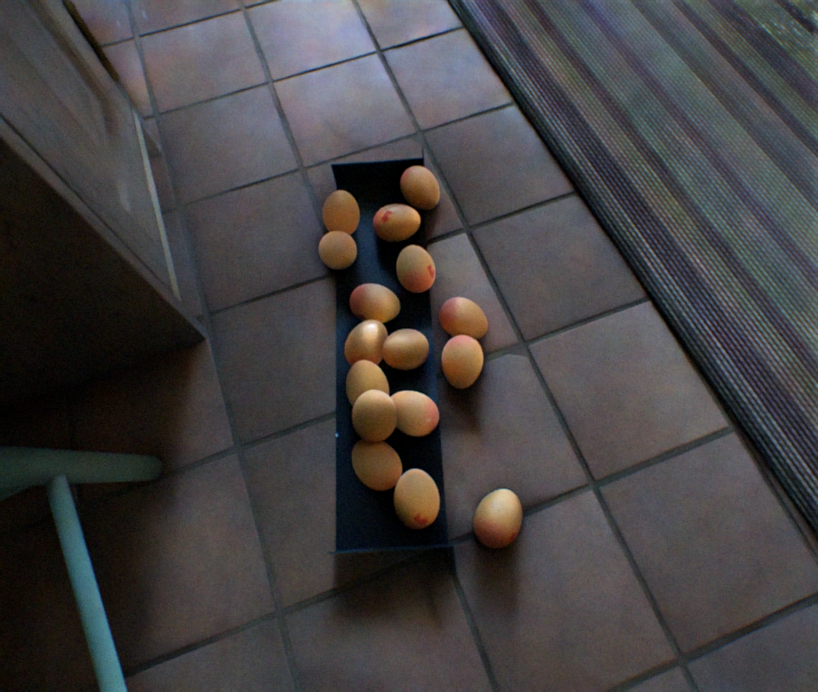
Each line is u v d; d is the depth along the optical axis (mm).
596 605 479
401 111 711
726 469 523
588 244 626
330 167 677
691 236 619
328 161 684
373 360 541
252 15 789
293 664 468
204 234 642
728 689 452
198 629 478
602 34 749
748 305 583
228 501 521
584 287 604
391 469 490
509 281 609
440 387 562
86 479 426
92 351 527
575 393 556
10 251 378
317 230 641
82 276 427
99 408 560
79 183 388
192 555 502
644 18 760
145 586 493
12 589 494
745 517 505
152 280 473
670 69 721
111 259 421
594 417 546
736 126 681
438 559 497
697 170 655
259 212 653
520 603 481
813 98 696
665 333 580
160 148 695
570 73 722
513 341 580
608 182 651
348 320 592
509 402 554
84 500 525
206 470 533
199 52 762
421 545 499
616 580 487
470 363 527
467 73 735
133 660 470
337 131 700
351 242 585
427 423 506
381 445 500
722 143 670
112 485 529
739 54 729
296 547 503
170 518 516
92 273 428
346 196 594
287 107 718
